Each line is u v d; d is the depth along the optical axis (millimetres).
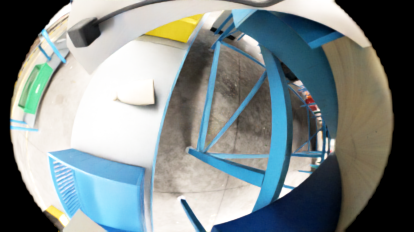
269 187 204
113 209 261
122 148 383
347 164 114
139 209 201
